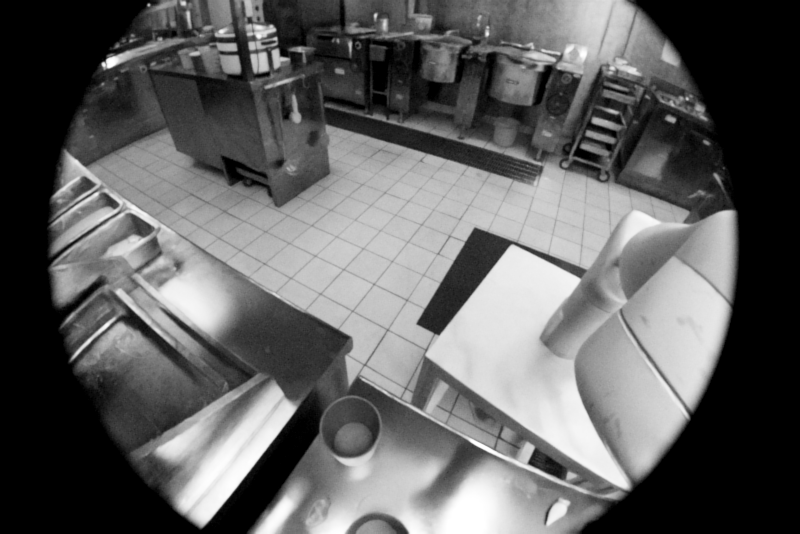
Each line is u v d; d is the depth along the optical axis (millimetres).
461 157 3007
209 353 469
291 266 1819
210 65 1996
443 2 3142
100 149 2718
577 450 459
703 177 2318
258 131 1829
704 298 77
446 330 627
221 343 496
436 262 1910
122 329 481
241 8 1377
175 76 1915
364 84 3380
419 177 2672
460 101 3045
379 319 1581
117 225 629
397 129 3440
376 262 1882
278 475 465
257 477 394
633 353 92
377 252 1947
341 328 1529
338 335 524
